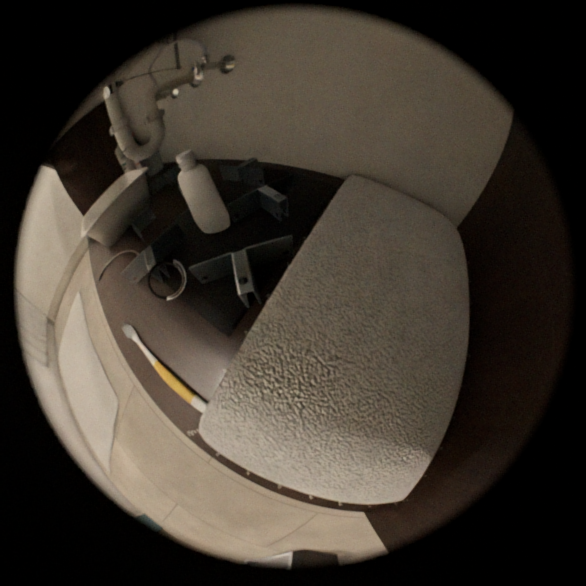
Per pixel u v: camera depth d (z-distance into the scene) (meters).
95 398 0.225
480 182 0.142
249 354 0.110
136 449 0.187
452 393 0.086
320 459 0.074
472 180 0.153
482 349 0.104
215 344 0.174
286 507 0.164
